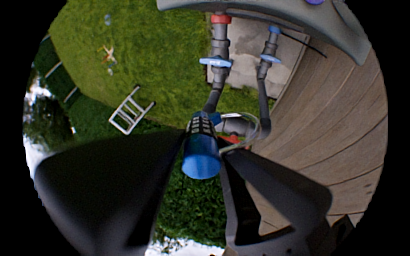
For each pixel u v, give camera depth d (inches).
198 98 50.30
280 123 30.54
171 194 61.07
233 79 36.06
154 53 35.05
